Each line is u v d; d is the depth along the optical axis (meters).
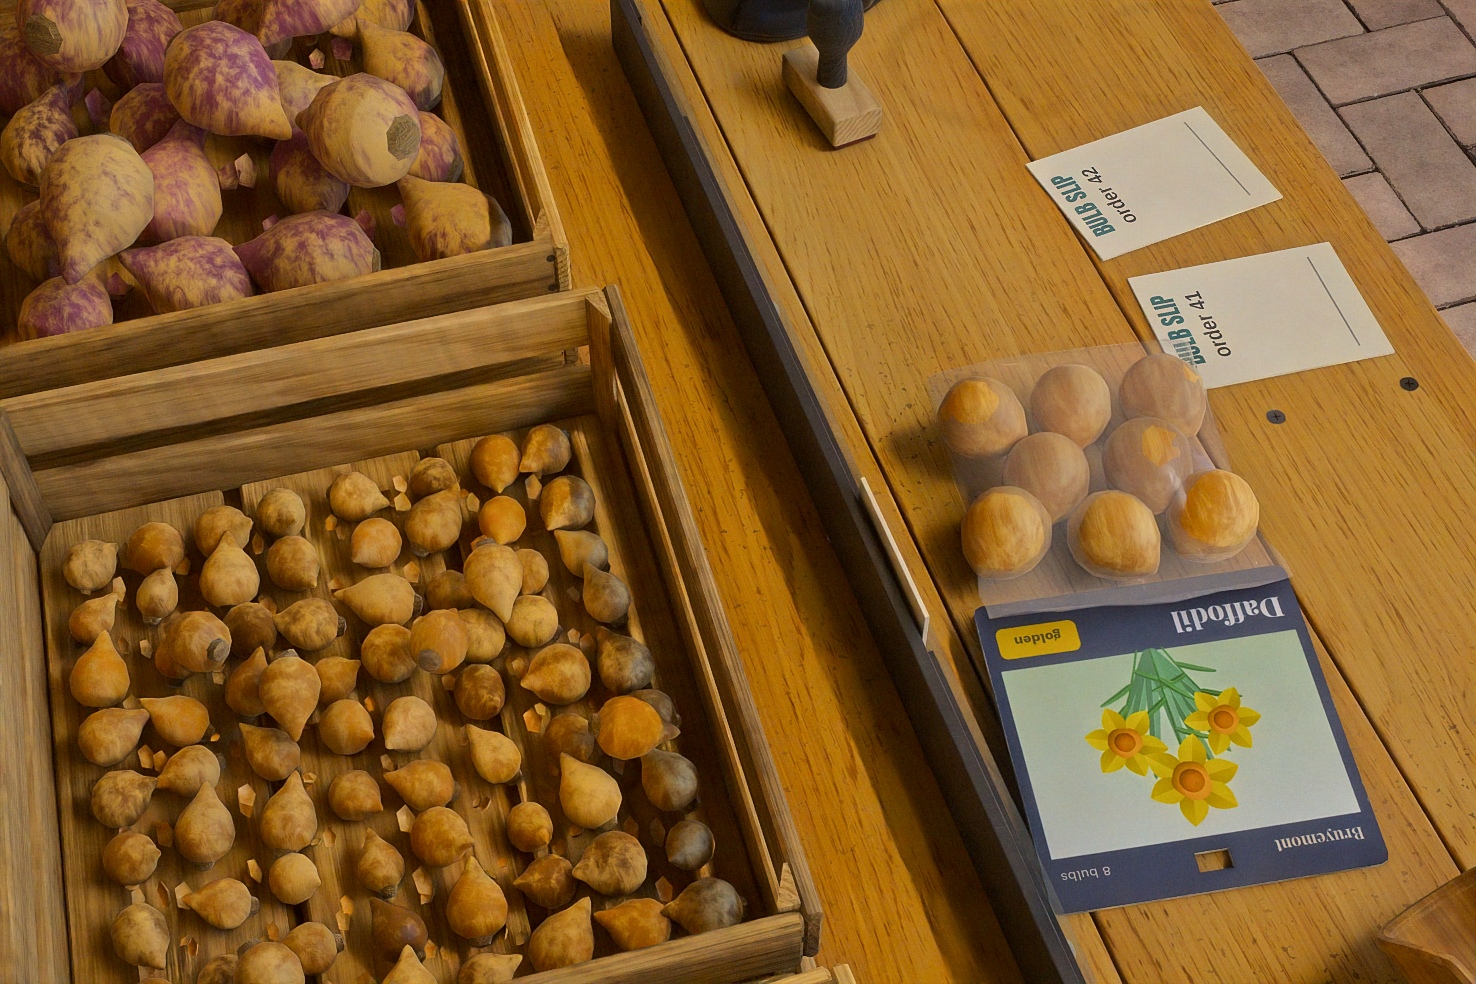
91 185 0.885
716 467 0.917
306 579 0.843
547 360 0.940
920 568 0.882
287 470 0.902
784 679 0.847
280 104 0.954
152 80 1.030
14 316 0.961
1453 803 0.811
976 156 1.044
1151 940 0.774
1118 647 0.840
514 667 0.828
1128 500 0.859
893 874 0.791
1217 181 1.031
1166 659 0.837
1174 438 0.873
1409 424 0.933
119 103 0.995
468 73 1.069
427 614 0.802
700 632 0.794
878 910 0.782
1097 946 0.773
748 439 0.927
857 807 0.809
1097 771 0.810
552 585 0.865
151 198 0.907
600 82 1.079
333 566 0.871
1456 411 0.938
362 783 0.783
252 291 0.938
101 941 0.763
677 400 0.941
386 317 0.891
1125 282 0.989
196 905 0.754
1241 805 0.804
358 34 1.029
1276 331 0.967
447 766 0.794
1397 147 2.287
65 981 0.746
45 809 0.778
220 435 0.883
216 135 1.039
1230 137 1.053
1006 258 0.999
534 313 0.867
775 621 0.865
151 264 0.917
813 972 0.677
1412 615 0.868
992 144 1.050
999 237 1.008
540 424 0.920
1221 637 0.843
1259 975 0.766
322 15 0.992
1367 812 0.803
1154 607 0.850
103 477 0.874
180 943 0.763
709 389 0.946
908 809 0.809
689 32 1.105
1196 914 0.781
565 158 1.042
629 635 0.849
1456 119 2.316
